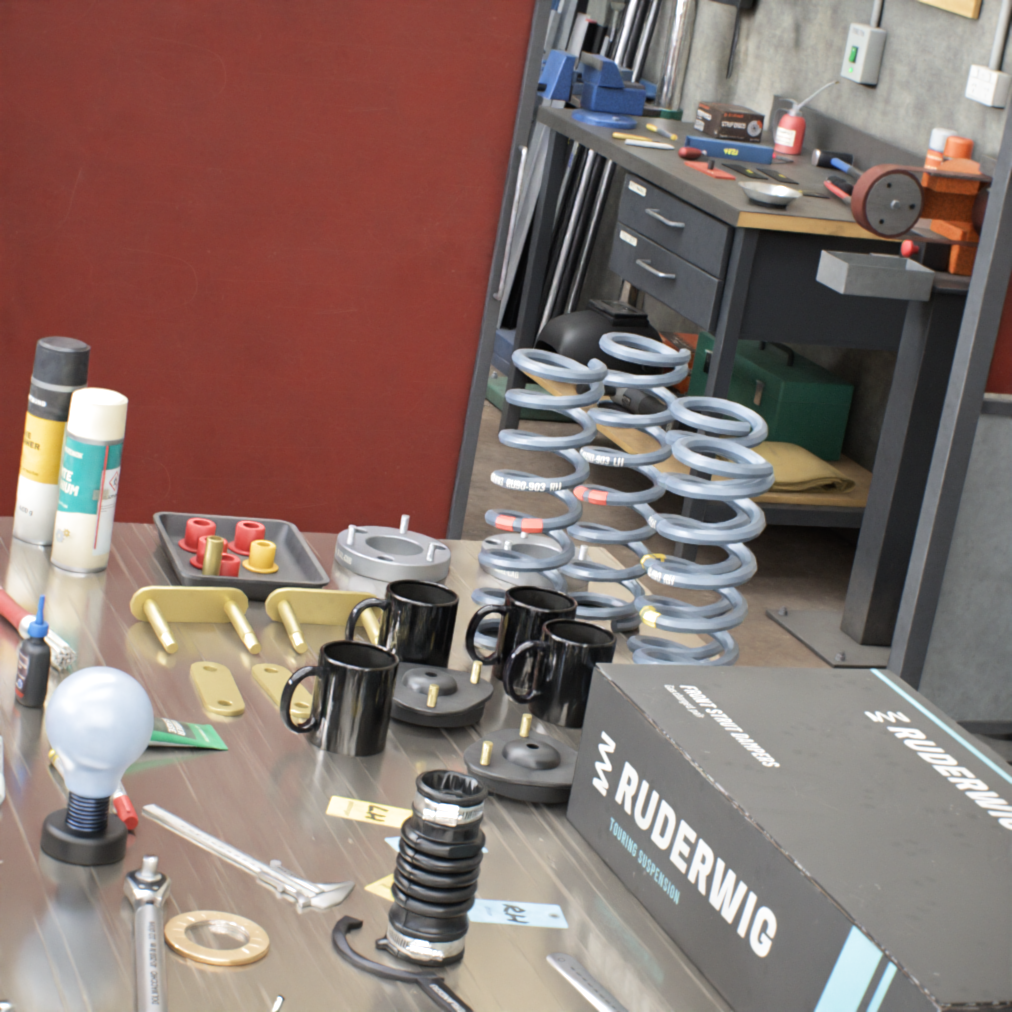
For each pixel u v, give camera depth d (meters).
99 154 4.144
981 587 5.079
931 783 2.428
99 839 2.360
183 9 4.117
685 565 2.896
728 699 2.554
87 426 3.043
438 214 4.379
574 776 2.622
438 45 4.285
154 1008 2.079
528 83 4.350
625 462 3.131
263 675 2.858
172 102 4.159
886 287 5.657
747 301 6.130
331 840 2.497
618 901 2.472
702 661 2.998
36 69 4.066
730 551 2.792
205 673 2.836
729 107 7.040
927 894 2.185
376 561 3.237
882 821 2.321
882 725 2.554
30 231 4.144
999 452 4.993
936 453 4.962
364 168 4.308
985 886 2.220
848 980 2.119
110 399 3.054
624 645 3.161
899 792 2.394
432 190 4.362
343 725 2.689
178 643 2.925
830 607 6.289
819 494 6.398
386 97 4.282
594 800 2.577
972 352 4.873
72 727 2.316
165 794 2.534
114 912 2.281
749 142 7.015
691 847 2.383
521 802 2.658
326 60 4.226
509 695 2.878
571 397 2.964
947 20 6.511
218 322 4.303
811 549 6.722
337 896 2.376
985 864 2.266
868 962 2.092
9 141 4.087
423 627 2.899
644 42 7.772
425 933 2.273
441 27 4.277
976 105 6.378
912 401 5.858
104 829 2.380
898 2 6.727
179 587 2.973
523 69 4.351
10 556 3.106
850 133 6.874
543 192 7.058
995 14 6.317
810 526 6.921
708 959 2.342
